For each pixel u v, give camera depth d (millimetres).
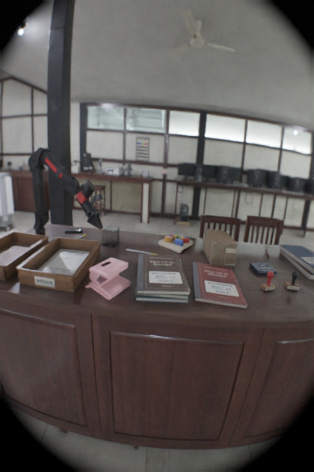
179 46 2789
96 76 3628
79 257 917
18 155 4930
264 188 4330
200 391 727
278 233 1741
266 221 1740
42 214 1034
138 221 4616
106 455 813
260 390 723
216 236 1004
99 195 1029
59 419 820
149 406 755
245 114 4490
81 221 4260
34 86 4539
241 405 744
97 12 2253
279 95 3527
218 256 943
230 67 3074
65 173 1002
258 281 857
